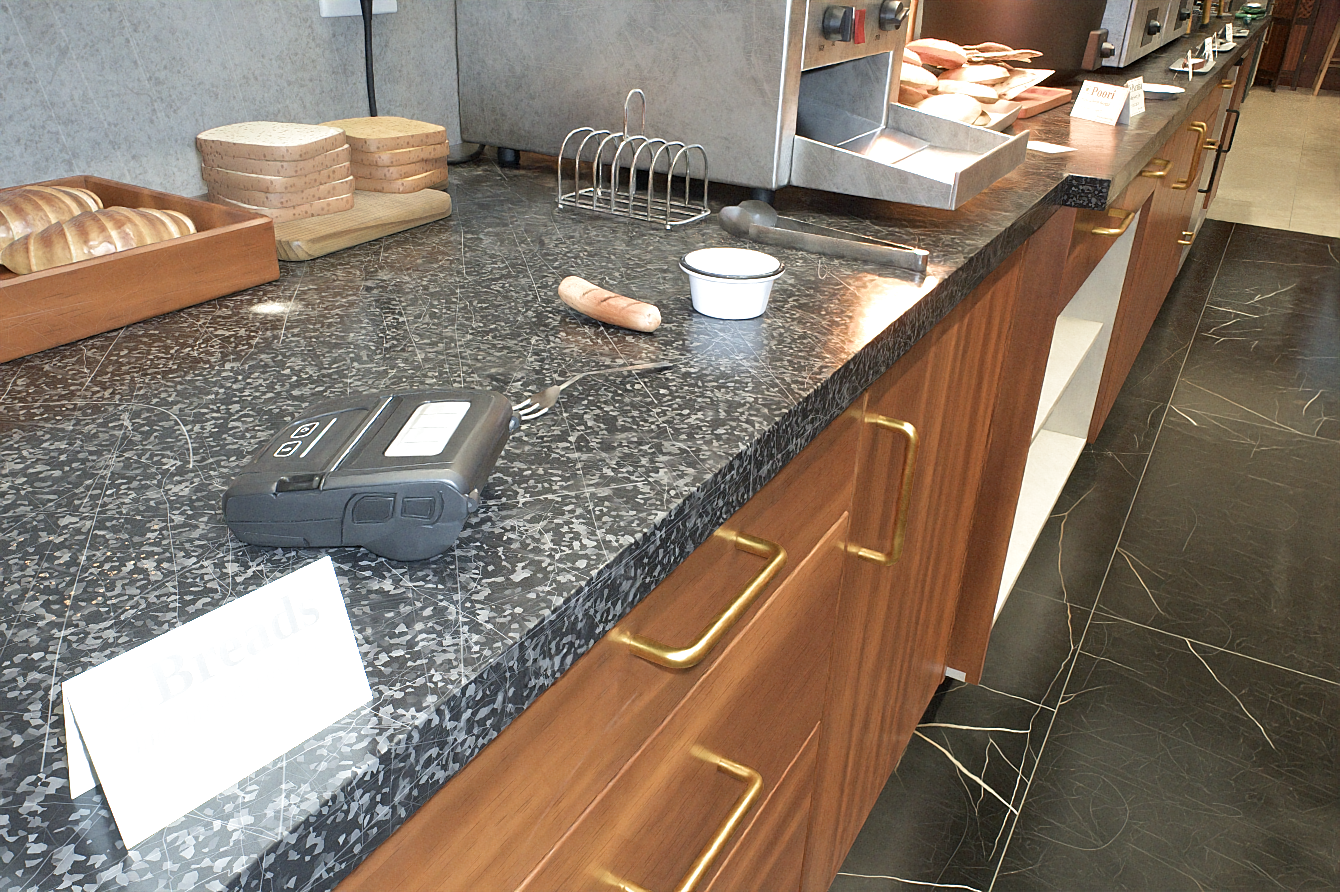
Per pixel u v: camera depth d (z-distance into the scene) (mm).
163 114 1015
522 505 543
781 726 956
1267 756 1745
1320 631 2071
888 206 1161
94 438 589
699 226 1051
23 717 389
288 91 1134
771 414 657
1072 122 1744
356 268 883
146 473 556
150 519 515
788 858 1105
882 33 1253
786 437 672
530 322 785
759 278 786
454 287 850
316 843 360
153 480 550
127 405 629
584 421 636
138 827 339
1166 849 1557
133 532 504
